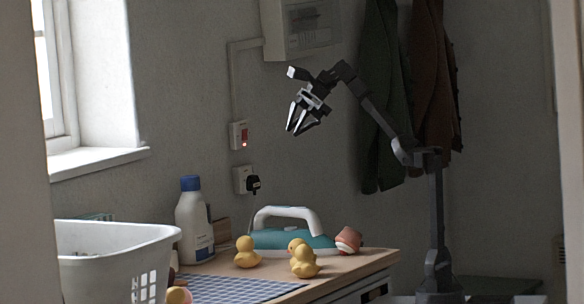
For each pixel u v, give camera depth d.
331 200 5.332
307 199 5.211
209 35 4.755
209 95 4.760
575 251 1.822
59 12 4.523
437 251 3.967
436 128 5.624
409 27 5.749
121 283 3.571
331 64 5.318
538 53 5.698
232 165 4.863
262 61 4.986
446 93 5.616
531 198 5.815
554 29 1.790
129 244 3.858
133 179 4.472
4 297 2.551
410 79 5.413
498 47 5.787
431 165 3.938
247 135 4.880
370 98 4.016
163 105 4.579
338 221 5.370
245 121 4.870
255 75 4.956
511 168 5.842
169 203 4.609
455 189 5.995
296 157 5.153
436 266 4.009
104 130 4.551
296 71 3.989
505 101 5.809
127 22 4.441
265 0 4.944
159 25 4.557
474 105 5.886
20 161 2.579
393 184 5.489
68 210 4.247
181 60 4.645
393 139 3.983
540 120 5.739
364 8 5.488
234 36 4.860
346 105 5.400
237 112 4.851
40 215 2.620
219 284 4.225
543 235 5.811
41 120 2.630
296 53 4.991
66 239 3.974
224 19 4.816
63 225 3.979
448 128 5.615
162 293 3.715
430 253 3.973
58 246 3.990
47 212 2.634
